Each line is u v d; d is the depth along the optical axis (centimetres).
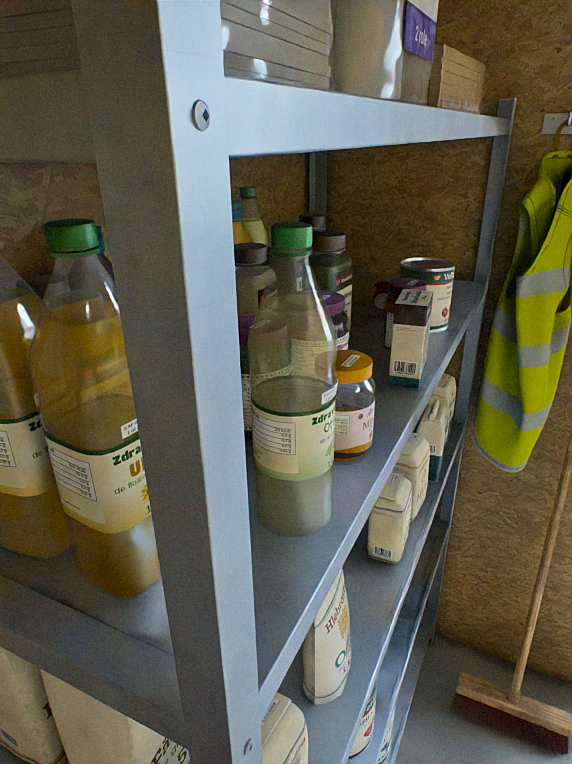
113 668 37.2
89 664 37.5
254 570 45.3
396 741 140.6
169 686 35.9
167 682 36.2
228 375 23.1
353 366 55.7
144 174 18.1
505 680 170.6
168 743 59.7
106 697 37.2
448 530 160.3
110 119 17.9
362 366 55.6
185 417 22.0
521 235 117.7
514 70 112.8
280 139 24.4
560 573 155.5
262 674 36.6
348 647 77.7
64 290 59.1
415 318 72.9
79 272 66.8
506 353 128.5
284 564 45.9
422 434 118.9
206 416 22.1
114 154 18.3
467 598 174.2
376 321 104.6
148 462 24.2
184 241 18.7
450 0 112.8
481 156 121.8
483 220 124.9
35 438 41.9
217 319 21.5
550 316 116.0
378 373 82.0
